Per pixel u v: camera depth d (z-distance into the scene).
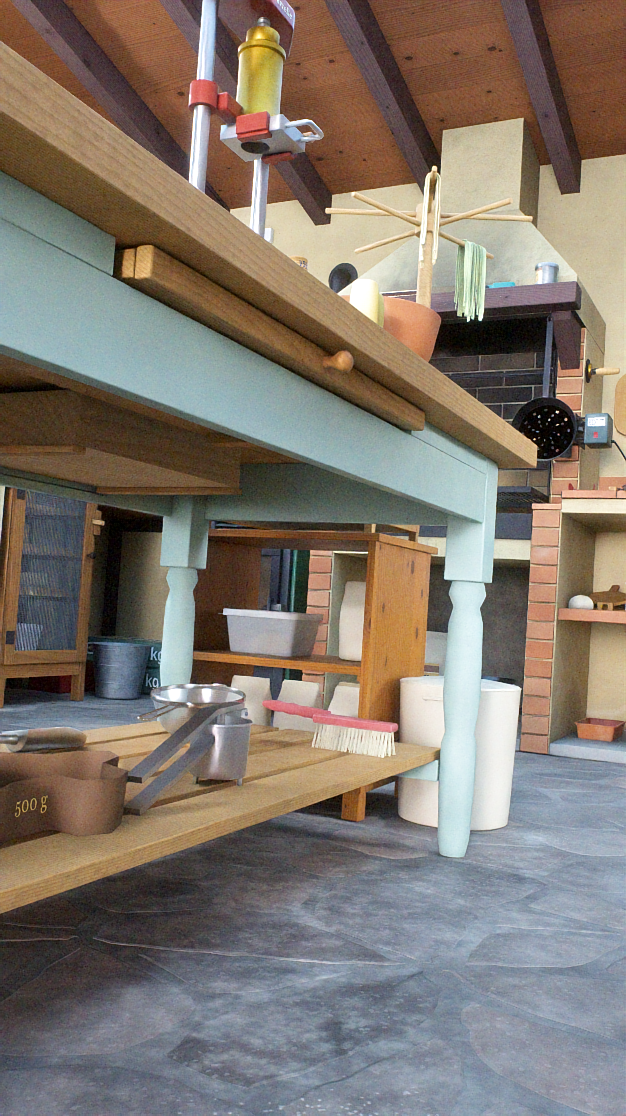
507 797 2.106
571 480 3.560
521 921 1.453
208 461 1.676
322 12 3.516
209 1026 1.028
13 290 0.708
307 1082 0.922
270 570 4.175
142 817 1.131
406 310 1.384
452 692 1.823
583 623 3.743
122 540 4.950
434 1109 0.882
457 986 1.187
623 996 1.180
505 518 3.387
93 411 1.396
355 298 1.237
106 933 1.289
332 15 3.350
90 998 1.078
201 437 1.654
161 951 1.242
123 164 0.720
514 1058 0.996
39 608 3.721
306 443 1.145
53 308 0.747
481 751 2.049
